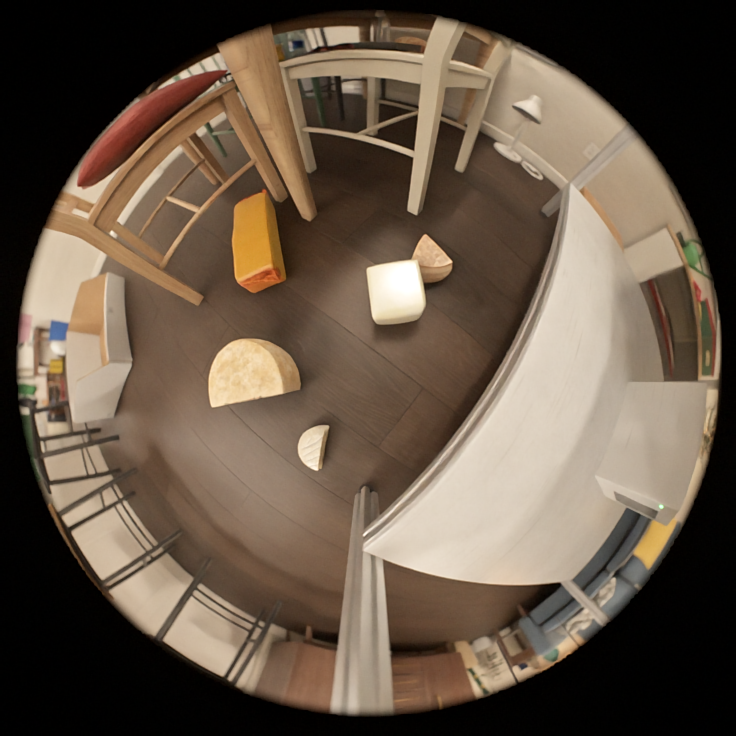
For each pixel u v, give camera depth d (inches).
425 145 9.71
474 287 18.74
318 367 18.40
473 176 19.47
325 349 18.46
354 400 18.30
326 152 19.55
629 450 6.14
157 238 19.15
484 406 10.67
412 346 18.49
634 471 4.51
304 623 16.38
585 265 9.61
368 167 19.37
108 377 13.64
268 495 17.87
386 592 17.21
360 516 12.84
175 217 19.28
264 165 12.64
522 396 9.21
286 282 18.69
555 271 9.75
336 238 18.88
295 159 10.39
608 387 9.24
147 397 18.14
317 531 17.72
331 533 17.73
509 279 18.82
